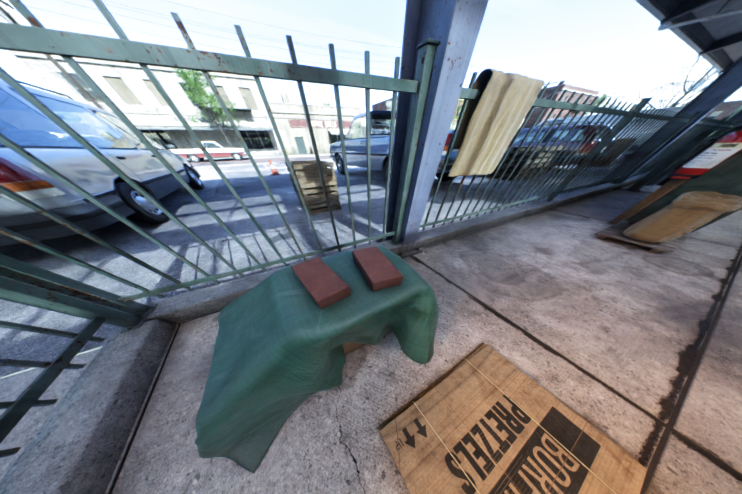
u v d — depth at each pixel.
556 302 0.974
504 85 0.774
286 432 0.554
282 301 0.447
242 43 0.429
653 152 2.701
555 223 1.906
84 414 0.523
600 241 1.546
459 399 0.592
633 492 0.429
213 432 0.370
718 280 1.092
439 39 0.615
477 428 0.531
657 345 0.759
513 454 0.485
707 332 0.808
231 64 0.441
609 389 0.629
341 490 0.458
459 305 0.972
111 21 0.346
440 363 0.717
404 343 0.531
